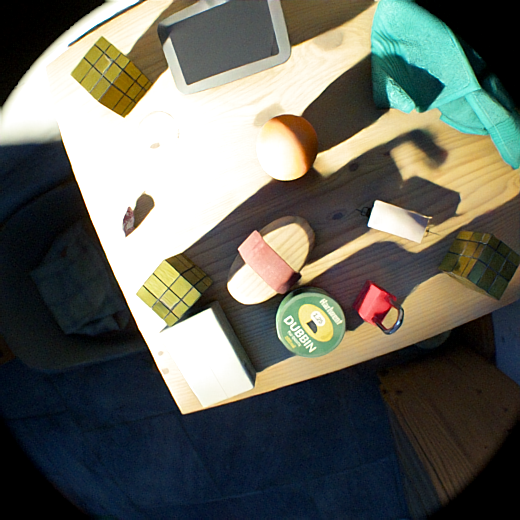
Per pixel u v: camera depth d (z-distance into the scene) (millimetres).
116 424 1166
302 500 1183
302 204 321
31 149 528
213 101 305
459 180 303
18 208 790
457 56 224
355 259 329
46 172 666
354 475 1138
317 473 1144
